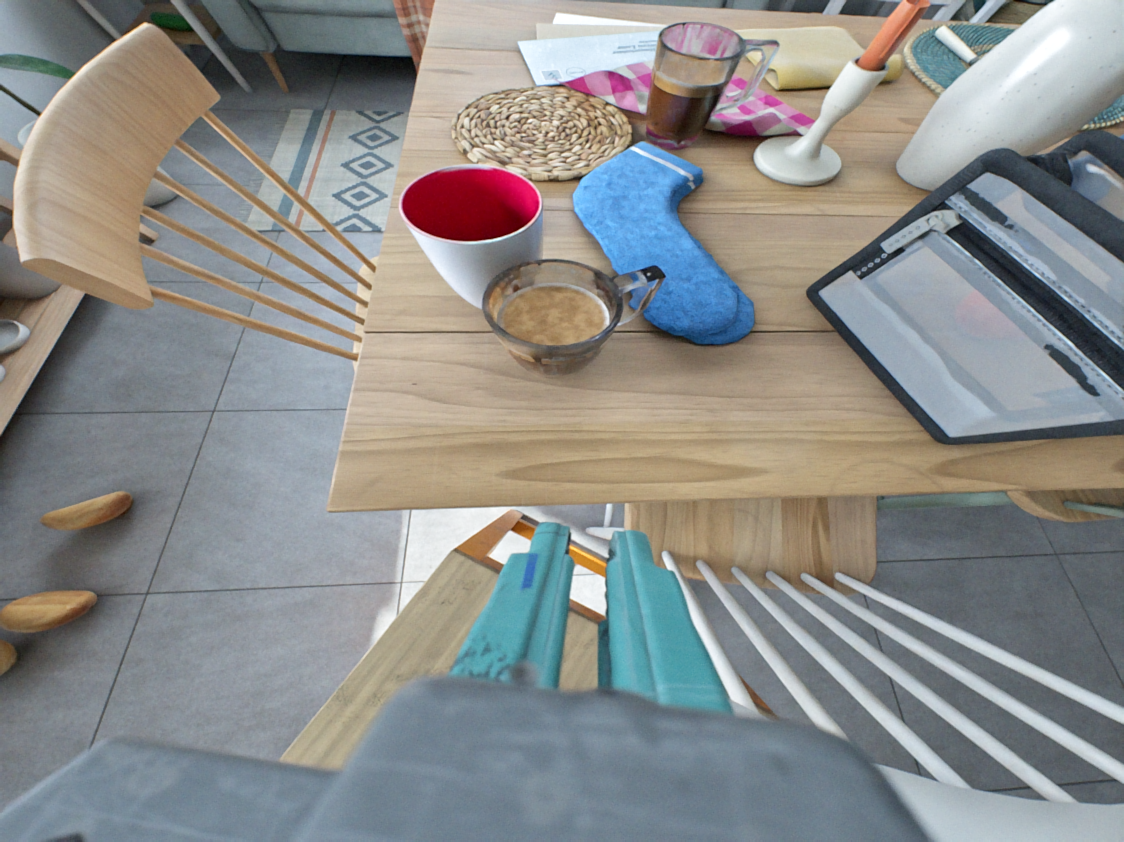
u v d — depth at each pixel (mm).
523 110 377
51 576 812
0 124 1060
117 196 303
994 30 503
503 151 352
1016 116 282
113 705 731
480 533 516
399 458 237
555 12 470
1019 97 275
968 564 923
